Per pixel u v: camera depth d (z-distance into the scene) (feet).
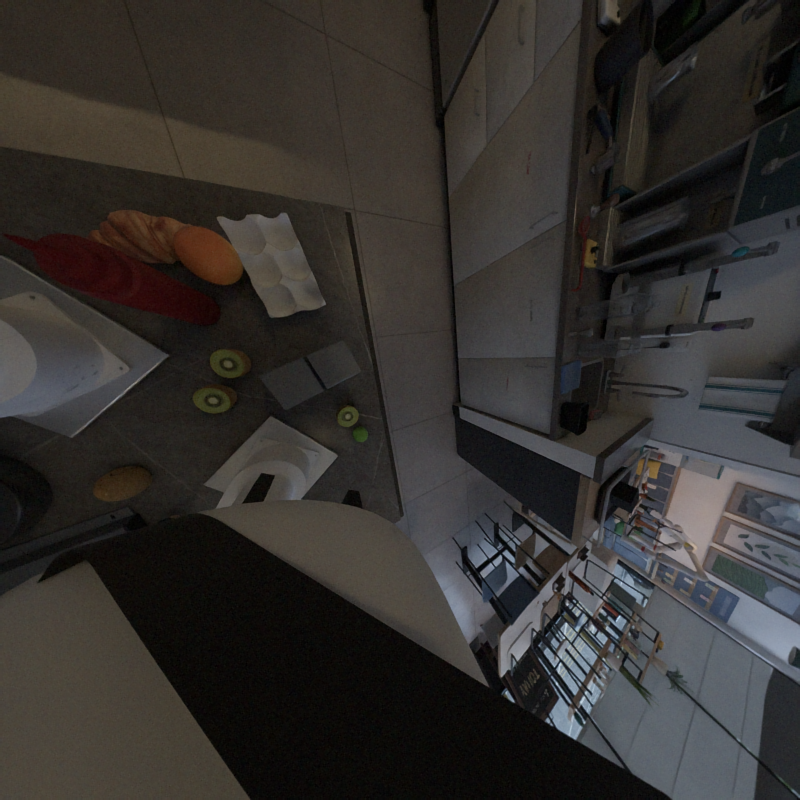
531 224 2.816
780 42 1.735
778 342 2.326
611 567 7.745
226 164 2.811
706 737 6.981
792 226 1.943
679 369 3.051
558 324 2.737
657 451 9.513
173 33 2.379
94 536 0.926
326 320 1.287
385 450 1.691
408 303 4.558
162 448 1.031
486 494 7.521
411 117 3.837
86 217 0.791
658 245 2.597
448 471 6.277
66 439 0.874
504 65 2.666
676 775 6.457
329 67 3.128
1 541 0.777
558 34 2.122
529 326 3.187
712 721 7.243
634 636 9.094
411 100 3.778
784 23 1.704
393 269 4.245
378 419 1.603
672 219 2.173
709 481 8.964
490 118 3.004
